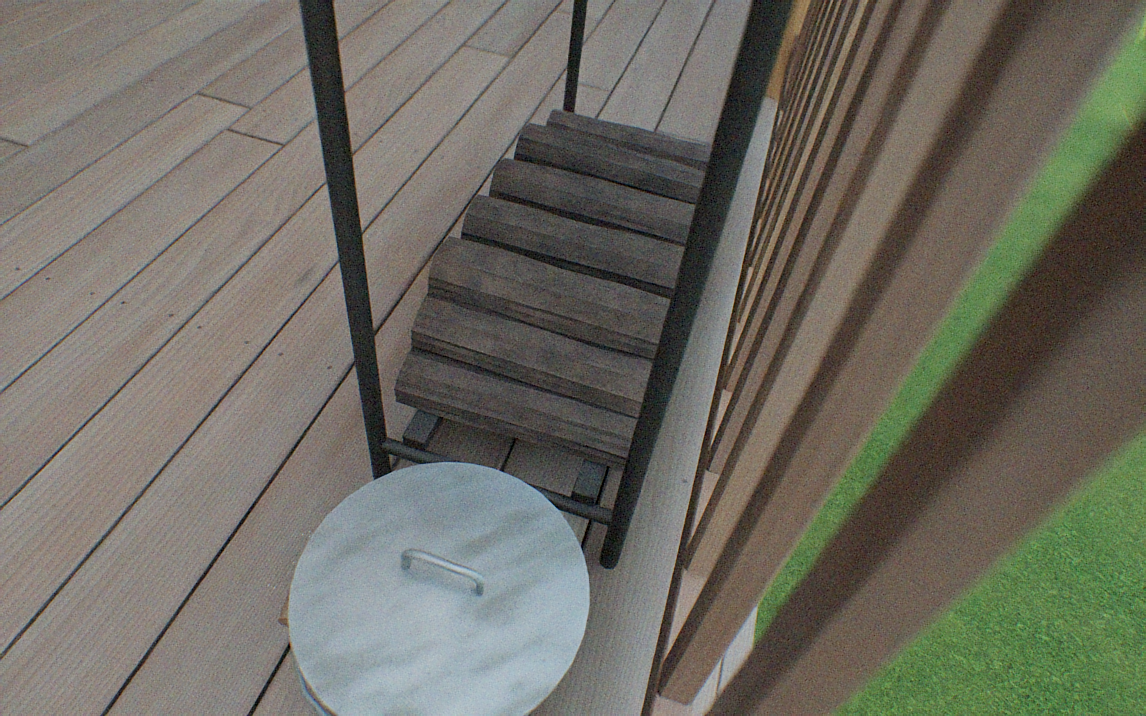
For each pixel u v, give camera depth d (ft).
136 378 3.555
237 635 2.781
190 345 3.732
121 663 2.670
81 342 3.671
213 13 6.280
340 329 3.917
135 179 4.610
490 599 2.114
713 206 1.787
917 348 1.093
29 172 4.547
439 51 6.227
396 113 5.472
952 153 0.892
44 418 3.346
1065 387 0.542
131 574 2.897
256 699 2.648
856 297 1.153
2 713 2.526
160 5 6.276
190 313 3.886
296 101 5.443
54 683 2.604
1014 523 0.655
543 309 2.971
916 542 0.712
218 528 3.069
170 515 3.086
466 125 5.455
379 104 5.534
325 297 4.069
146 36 5.880
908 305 1.048
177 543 3.005
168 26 6.034
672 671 2.105
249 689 2.656
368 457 3.388
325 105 1.927
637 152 3.745
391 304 4.087
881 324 1.083
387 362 3.794
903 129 1.316
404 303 4.102
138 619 2.782
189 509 3.114
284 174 4.808
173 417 3.423
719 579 1.709
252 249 4.277
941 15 1.179
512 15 6.884
